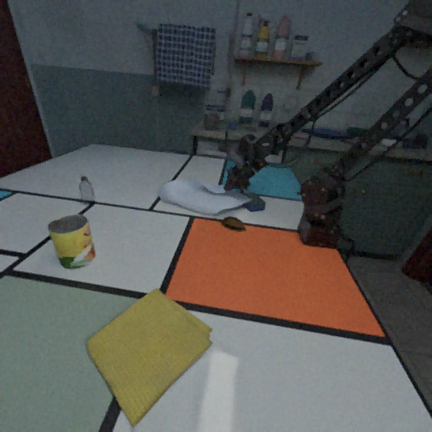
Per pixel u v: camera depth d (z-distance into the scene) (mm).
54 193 801
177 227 675
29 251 538
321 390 333
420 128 1784
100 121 2129
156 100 1957
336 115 1844
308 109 604
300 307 458
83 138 2236
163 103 1977
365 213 1645
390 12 1507
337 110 1825
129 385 309
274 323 423
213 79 1836
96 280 478
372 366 369
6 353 344
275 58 1569
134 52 1815
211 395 317
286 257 592
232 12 1612
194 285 487
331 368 361
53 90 1910
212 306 444
